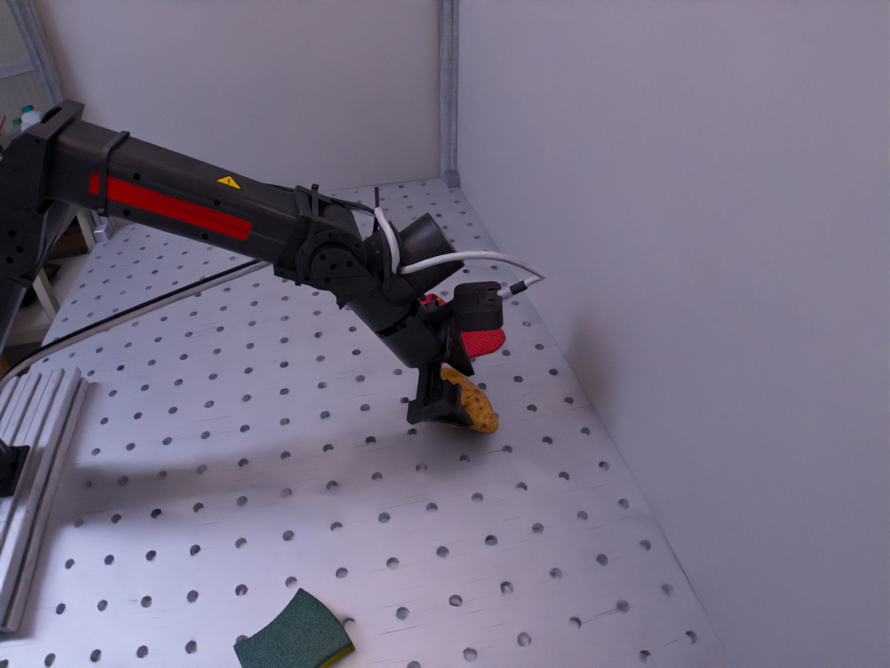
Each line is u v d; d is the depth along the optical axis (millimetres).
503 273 798
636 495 495
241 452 537
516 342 675
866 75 189
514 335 685
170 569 429
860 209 212
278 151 949
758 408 315
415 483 511
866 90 191
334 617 381
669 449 435
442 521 478
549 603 414
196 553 455
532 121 614
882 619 217
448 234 892
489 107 765
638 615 400
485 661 376
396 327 466
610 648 379
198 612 399
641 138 398
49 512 462
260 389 610
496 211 828
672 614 398
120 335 689
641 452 487
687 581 420
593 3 414
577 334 599
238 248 360
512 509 487
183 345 672
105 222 911
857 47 189
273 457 534
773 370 297
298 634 368
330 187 1032
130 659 359
